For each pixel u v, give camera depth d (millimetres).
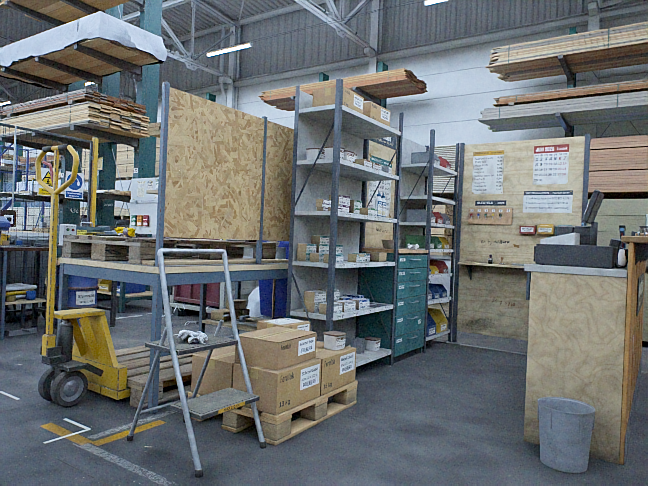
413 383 3559
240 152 3241
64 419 2606
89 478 2002
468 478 2140
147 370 3074
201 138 2966
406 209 4977
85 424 2555
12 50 7598
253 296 5445
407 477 2126
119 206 10203
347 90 3384
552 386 2512
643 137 5294
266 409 2437
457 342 5102
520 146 4803
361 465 2221
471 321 5026
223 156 3118
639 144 5308
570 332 2473
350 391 2995
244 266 3306
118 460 2168
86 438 2382
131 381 2861
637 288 2933
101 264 3028
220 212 3115
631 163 5346
